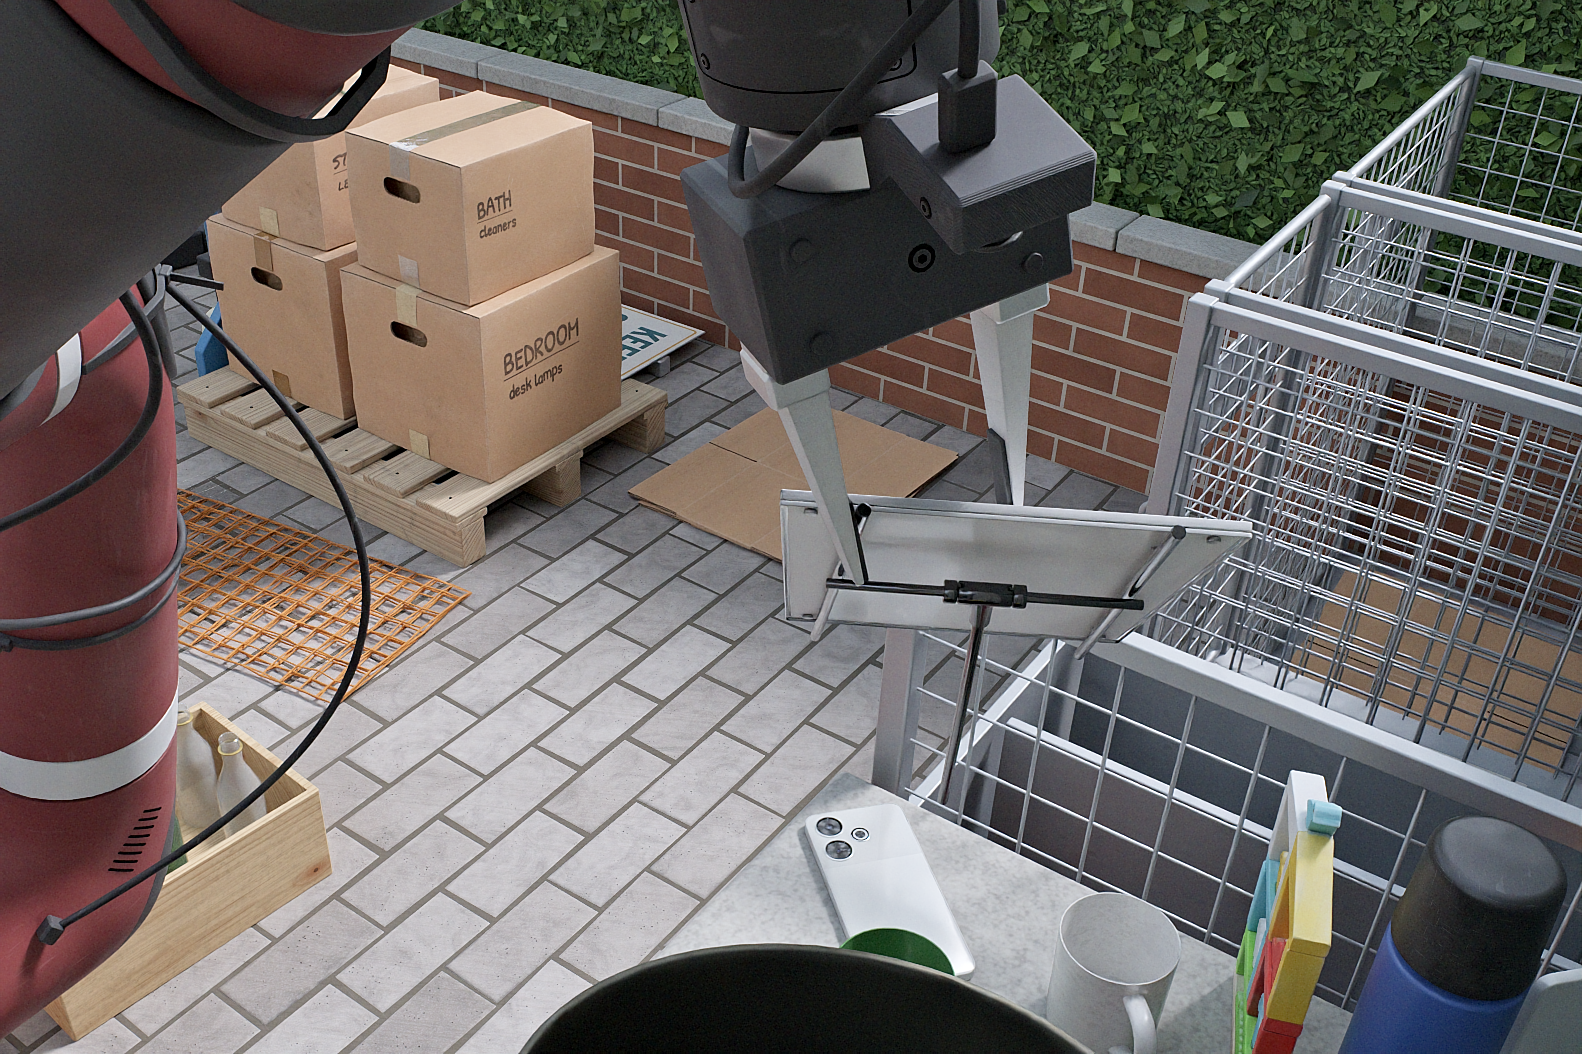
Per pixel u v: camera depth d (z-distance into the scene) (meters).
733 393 3.404
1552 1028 0.822
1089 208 2.971
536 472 2.854
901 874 1.067
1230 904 1.294
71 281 0.305
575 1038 0.607
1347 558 2.832
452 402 2.745
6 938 0.743
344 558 2.755
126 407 0.592
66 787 0.727
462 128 2.653
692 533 2.906
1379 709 2.065
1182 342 1.500
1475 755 1.990
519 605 2.682
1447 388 1.372
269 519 2.857
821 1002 0.644
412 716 2.413
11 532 0.630
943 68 0.366
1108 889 1.368
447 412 2.768
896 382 3.349
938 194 0.328
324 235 2.795
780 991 0.642
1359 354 1.406
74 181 0.274
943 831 1.118
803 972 0.637
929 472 3.113
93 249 0.295
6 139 0.266
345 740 2.358
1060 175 0.328
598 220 3.649
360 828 2.198
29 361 0.342
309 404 3.006
